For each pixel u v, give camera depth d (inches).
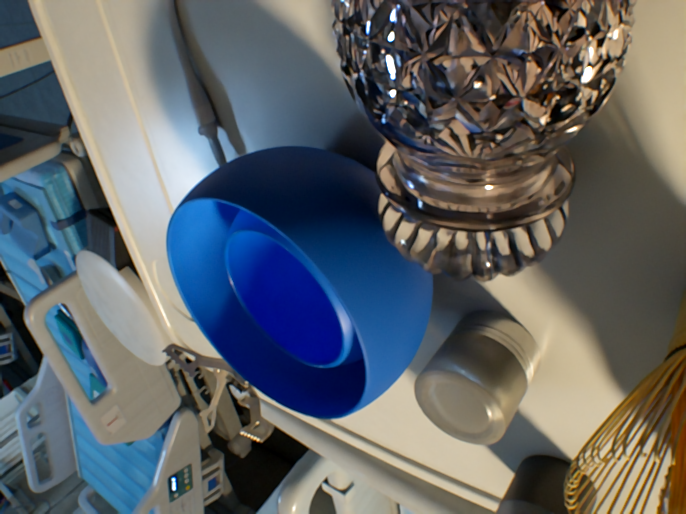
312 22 9.80
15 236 62.11
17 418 93.60
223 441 124.29
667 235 7.93
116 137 16.33
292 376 11.94
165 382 72.03
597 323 9.53
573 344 10.10
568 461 11.87
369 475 18.14
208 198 8.66
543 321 10.26
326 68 10.19
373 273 8.24
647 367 9.35
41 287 75.12
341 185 8.66
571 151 8.20
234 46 11.30
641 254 8.35
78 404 61.46
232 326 12.22
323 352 11.25
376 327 8.31
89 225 46.14
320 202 8.29
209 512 101.81
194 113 12.56
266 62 11.01
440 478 15.39
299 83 10.79
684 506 5.27
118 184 17.88
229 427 99.20
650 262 8.32
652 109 7.14
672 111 7.00
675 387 6.62
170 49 12.60
